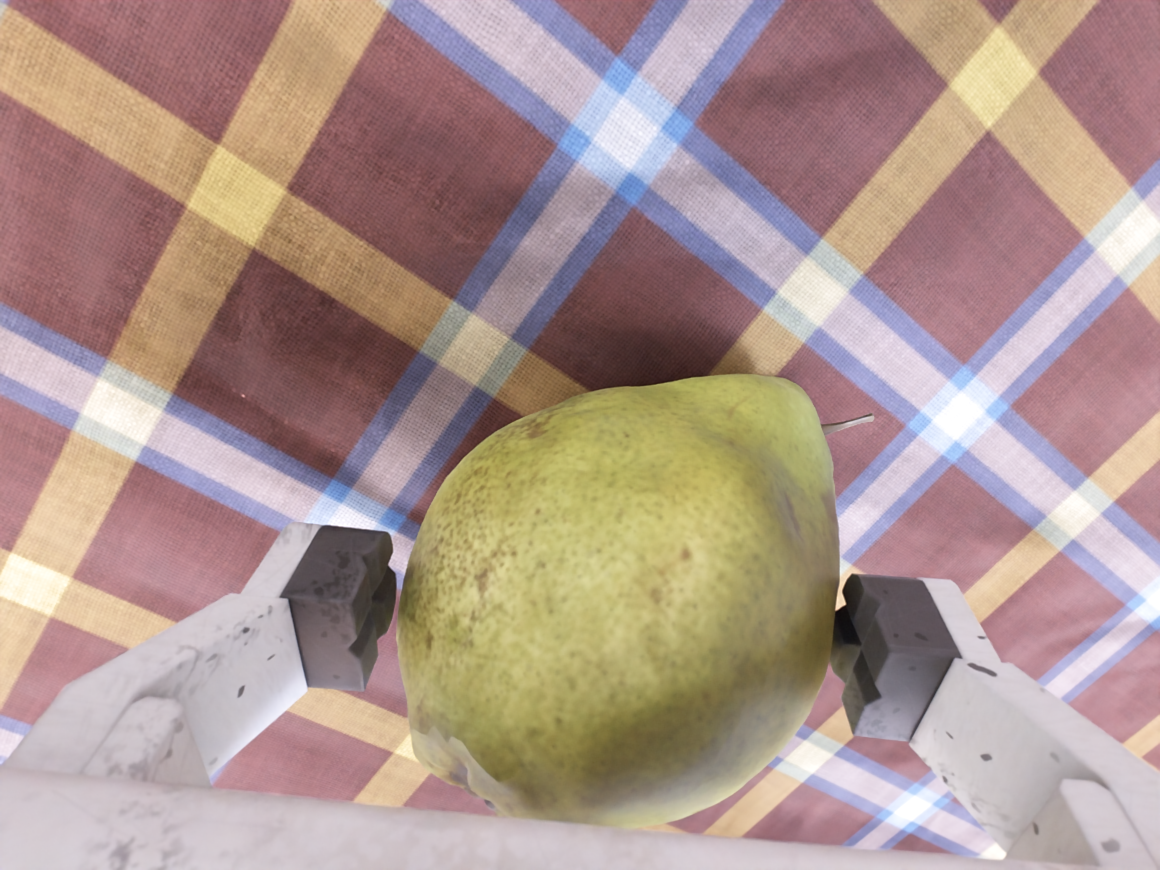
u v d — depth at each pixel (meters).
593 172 0.124
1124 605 0.189
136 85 0.110
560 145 0.122
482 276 0.130
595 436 0.103
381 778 0.183
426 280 0.129
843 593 0.106
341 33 0.111
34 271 0.120
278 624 0.089
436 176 0.121
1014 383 0.154
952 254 0.139
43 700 0.159
